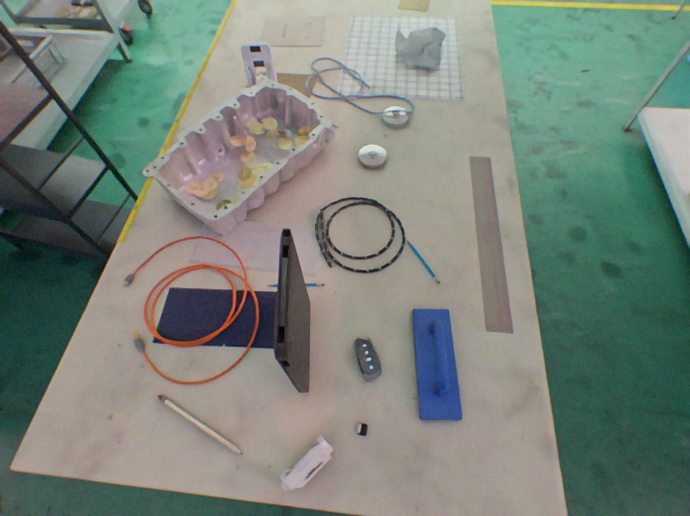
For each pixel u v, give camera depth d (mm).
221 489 617
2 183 1514
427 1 1333
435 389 663
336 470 627
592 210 1910
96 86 2500
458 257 821
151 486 622
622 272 1734
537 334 732
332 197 911
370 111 1051
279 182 928
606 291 1690
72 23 2619
